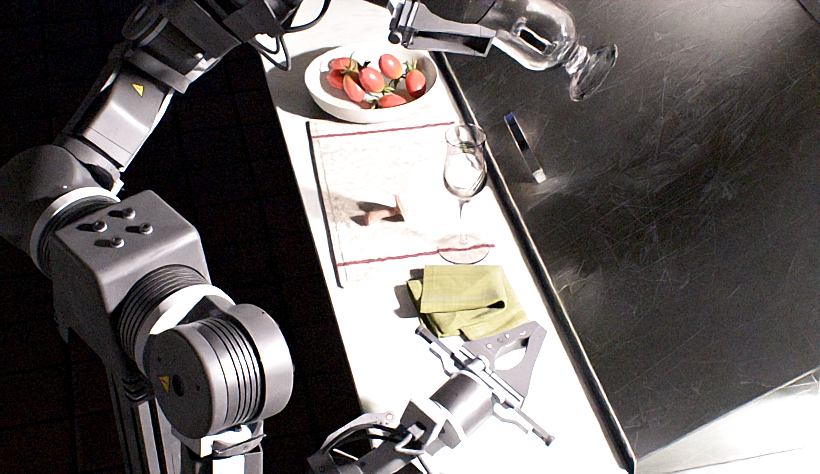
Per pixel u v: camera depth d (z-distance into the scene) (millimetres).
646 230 1711
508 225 1840
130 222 1340
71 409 2861
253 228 3296
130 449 1503
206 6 1452
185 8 1448
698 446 1517
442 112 2030
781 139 1706
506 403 1427
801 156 1675
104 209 1356
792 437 1544
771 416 1514
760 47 1823
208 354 1226
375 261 1779
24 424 2831
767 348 1524
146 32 1489
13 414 2850
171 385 1265
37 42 3915
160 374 1275
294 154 1961
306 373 2932
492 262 1776
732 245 1636
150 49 1506
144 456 1475
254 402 1257
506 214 1858
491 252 1791
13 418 2842
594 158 1832
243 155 3515
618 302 1659
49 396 2887
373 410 1589
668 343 1588
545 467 1524
